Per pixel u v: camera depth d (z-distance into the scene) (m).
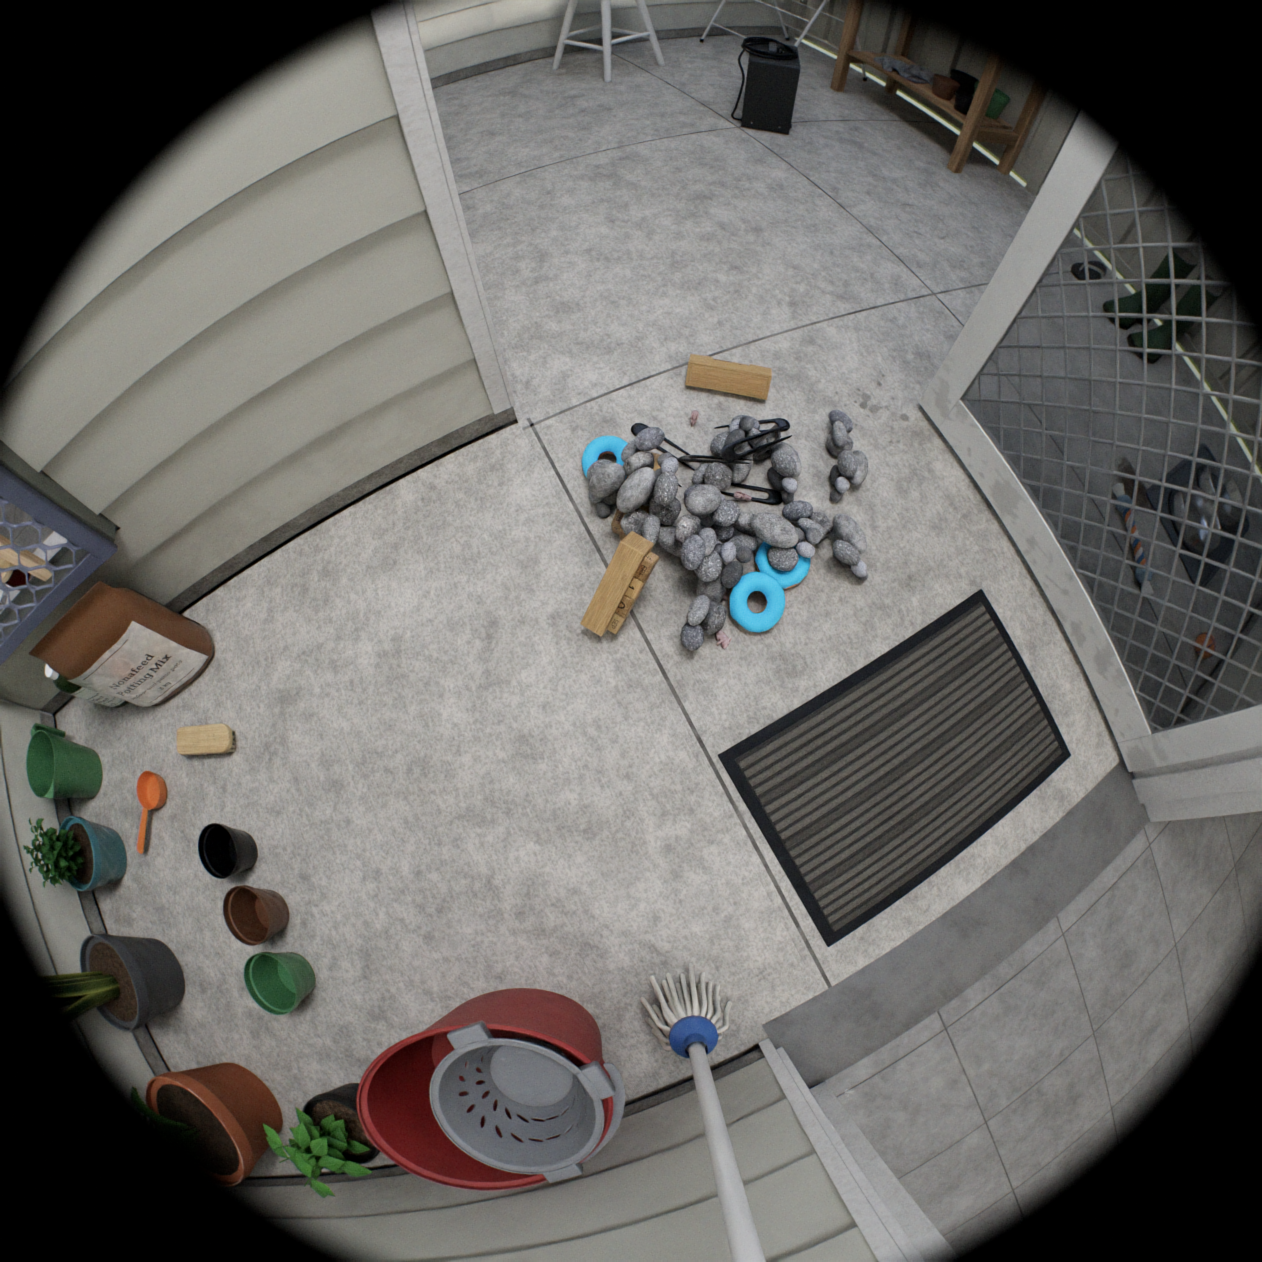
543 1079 0.720
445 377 0.952
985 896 0.924
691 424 1.146
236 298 0.568
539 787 0.984
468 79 1.659
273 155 0.415
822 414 1.165
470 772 0.989
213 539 0.950
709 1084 0.556
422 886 0.938
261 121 0.364
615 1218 0.497
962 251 1.343
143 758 0.977
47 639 0.672
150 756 0.979
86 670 0.748
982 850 0.951
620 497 0.967
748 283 1.263
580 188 1.372
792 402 1.172
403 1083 0.731
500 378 1.006
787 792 0.977
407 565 1.080
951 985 0.883
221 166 0.384
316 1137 0.604
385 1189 0.675
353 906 0.925
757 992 0.897
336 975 0.889
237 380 0.690
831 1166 0.450
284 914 0.892
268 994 0.816
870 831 0.958
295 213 0.513
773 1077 0.737
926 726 1.000
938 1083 0.833
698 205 1.348
